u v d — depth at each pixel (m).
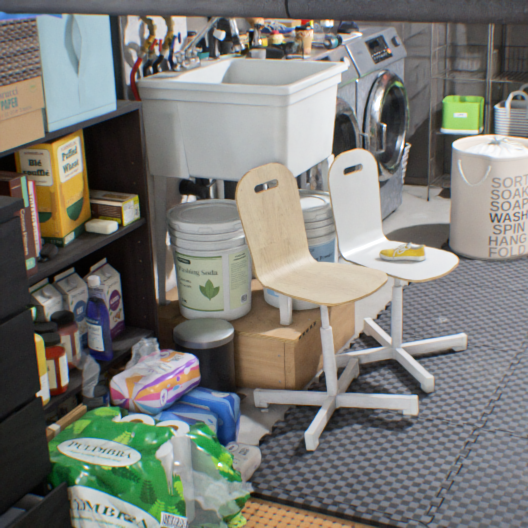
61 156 2.858
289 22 5.040
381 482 2.930
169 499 2.570
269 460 3.065
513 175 4.500
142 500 2.578
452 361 3.671
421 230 5.188
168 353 3.149
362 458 3.059
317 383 3.540
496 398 3.393
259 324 3.553
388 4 1.294
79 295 3.132
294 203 3.346
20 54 2.490
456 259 3.537
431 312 4.106
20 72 2.493
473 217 4.617
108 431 2.665
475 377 3.544
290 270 3.315
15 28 2.457
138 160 3.095
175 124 3.462
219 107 3.360
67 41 2.679
